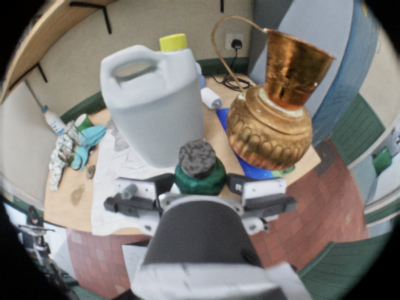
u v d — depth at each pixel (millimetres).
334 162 1123
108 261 555
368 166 860
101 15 183
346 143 1032
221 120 404
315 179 1046
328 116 353
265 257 663
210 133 377
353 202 667
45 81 189
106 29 250
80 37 199
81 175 287
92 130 363
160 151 224
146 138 186
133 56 117
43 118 270
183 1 276
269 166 217
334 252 314
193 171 108
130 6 218
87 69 336
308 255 532
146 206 81
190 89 176
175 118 189
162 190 135
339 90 216
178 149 249
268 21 302
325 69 95
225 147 345
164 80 148
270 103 204
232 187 143
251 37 475
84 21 153
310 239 646
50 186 212
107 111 495
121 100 129
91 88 418
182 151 119
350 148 955
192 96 188
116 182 87
